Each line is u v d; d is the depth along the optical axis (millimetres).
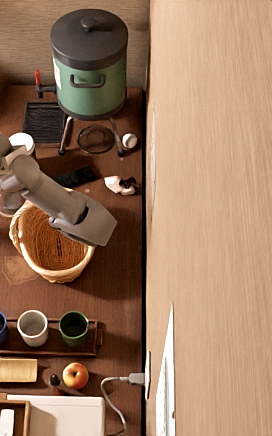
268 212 260
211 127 441
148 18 1862
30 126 1947
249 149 302
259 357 270
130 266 1731
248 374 292
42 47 1958
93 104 1755
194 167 548
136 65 2023
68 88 1725
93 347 1593
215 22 424
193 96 564
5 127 1971
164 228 954
